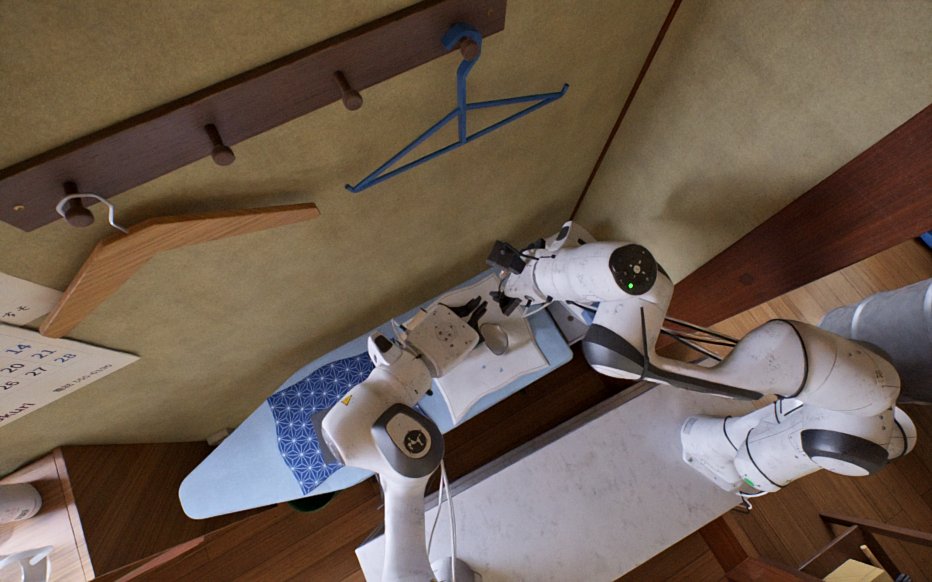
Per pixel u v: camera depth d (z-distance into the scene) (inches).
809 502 69.65
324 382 44.26
